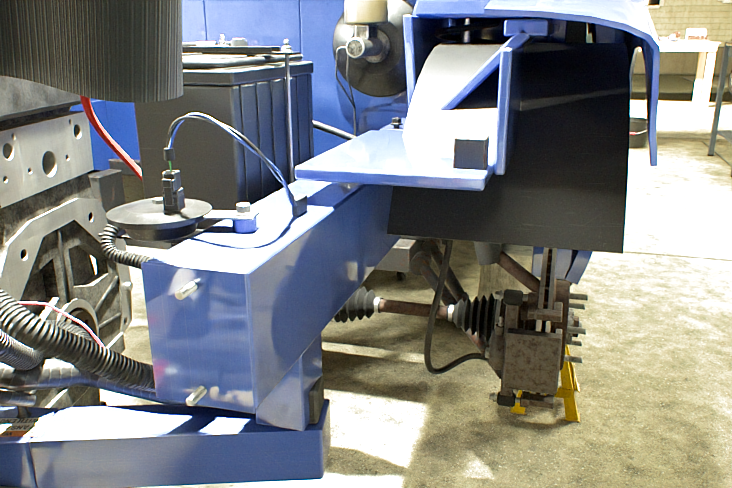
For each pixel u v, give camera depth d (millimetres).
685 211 3597
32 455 687
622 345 2063
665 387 1820
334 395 1781
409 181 648
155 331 531
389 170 655
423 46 1067
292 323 591
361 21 1328
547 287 1062
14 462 687
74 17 397
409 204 832
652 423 1653
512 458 1518
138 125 745
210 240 569
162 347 534
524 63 929
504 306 1165
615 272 2688
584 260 1514
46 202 856
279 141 827
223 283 500
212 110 714
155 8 400
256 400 531
